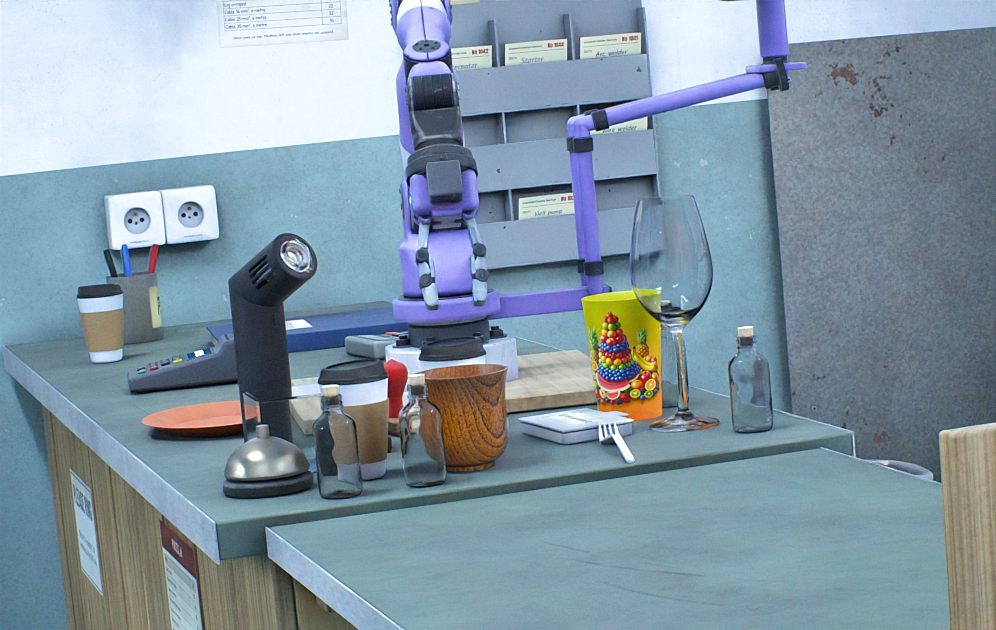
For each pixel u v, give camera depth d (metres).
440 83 2.454
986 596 1.441
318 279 4.007
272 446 2.303
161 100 3.909
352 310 3.895
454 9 4.036
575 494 2.228
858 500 2.081
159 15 3.898
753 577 1.830
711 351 4.219
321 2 3.973
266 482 2.289
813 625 1.668
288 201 3.983
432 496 2.245
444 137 2.434
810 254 4.228
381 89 4.014
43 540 3.905
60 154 3.868
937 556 1.840
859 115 4.236
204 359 3.112
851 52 4.223
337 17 3.982
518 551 2.001
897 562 1.833
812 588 1.777
